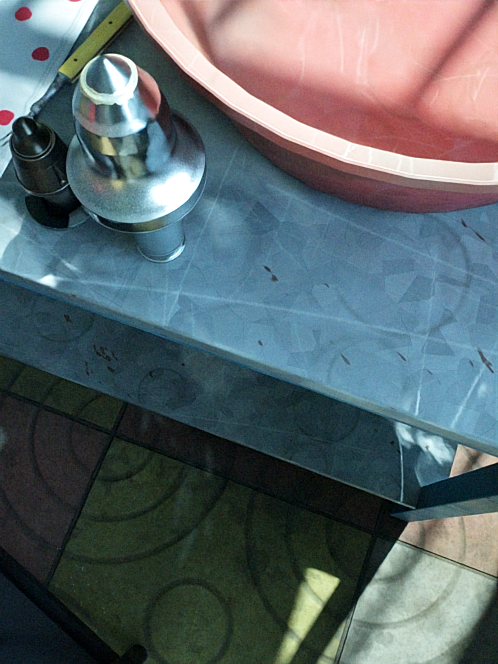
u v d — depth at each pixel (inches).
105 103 9.67
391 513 34.76
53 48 16.83
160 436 36.75
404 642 33.46
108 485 35.96
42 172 12.89
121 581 34.47
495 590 34.16
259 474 36.07
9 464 36.36
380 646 33.41
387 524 35.21
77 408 37.27
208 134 16.07
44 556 34.88
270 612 33.95
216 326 14.57
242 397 31.14
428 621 33.75
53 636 28.30
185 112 16.27
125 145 10.22
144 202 11.39
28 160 12.58
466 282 14.83
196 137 11.93
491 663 33.13
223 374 31.49
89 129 10.08
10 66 16.67
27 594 29.48
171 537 35.11
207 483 35.95
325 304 14.71
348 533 35.09
